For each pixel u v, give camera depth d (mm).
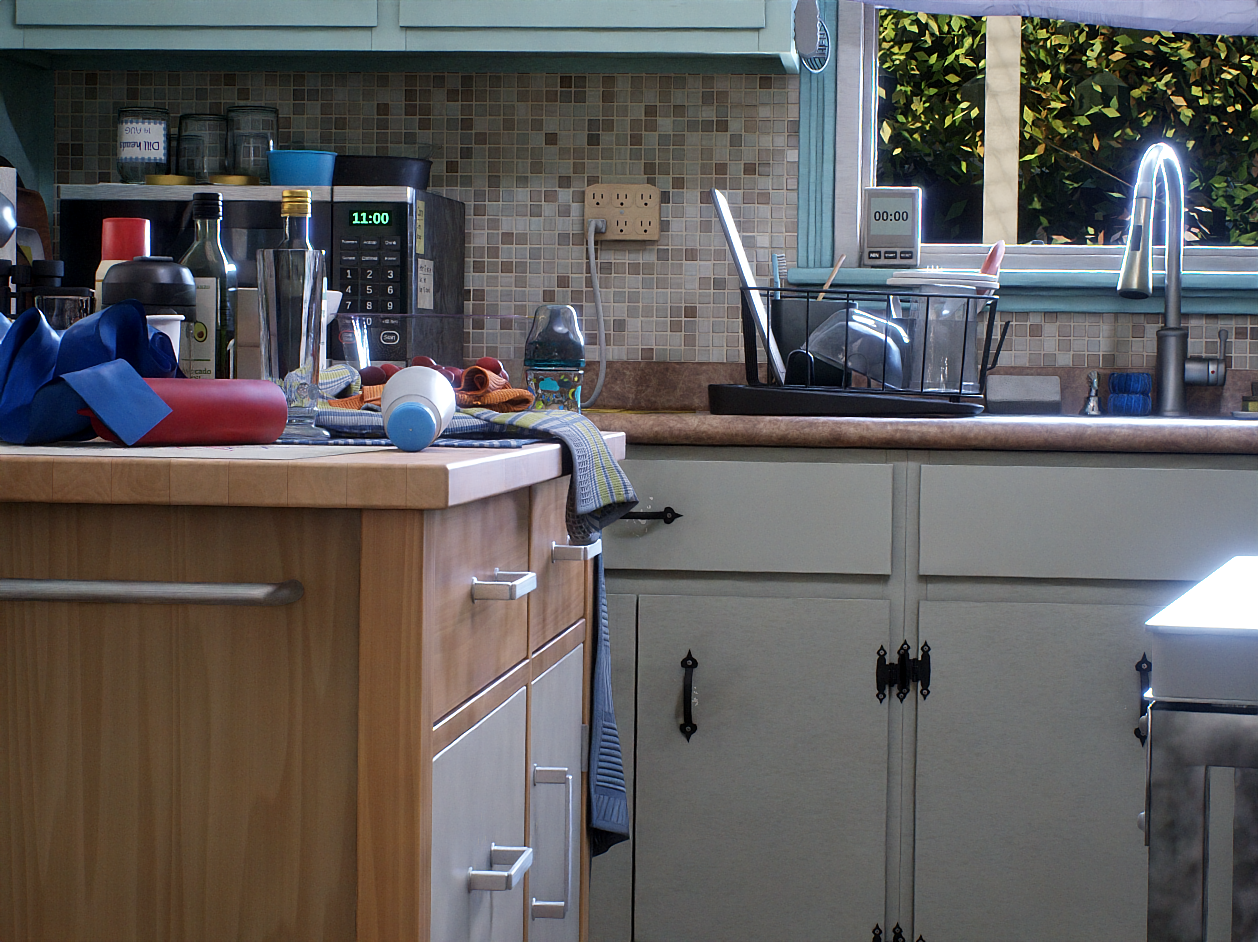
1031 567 3966
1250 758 2141
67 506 2188
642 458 4021
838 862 4000
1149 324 4549
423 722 2157
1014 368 4557
